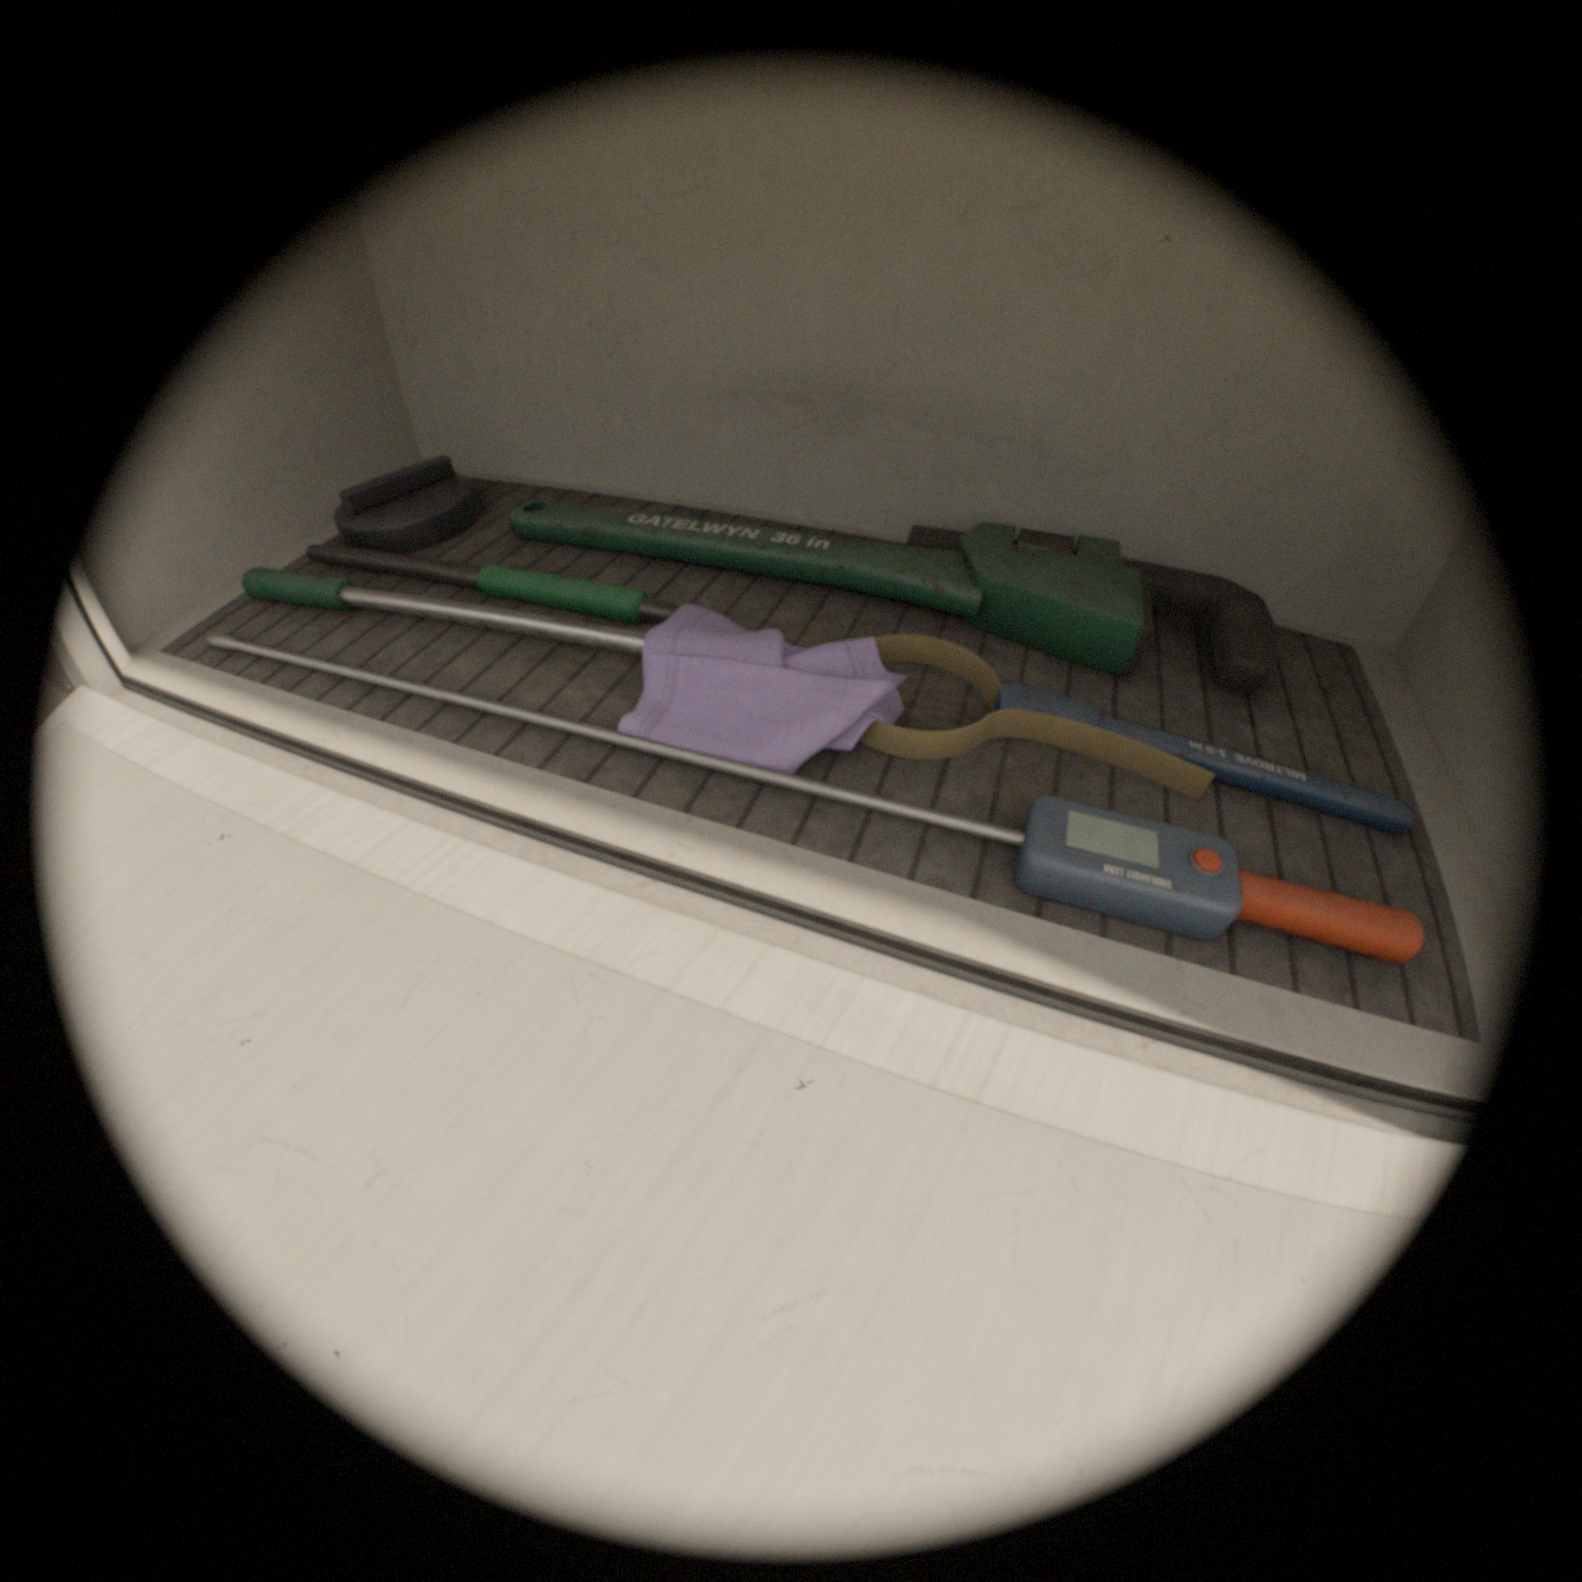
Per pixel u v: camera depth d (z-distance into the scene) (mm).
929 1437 214
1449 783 485
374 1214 262
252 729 521
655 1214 270
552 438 813
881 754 494
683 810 452
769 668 483
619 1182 278
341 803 432
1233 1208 267
